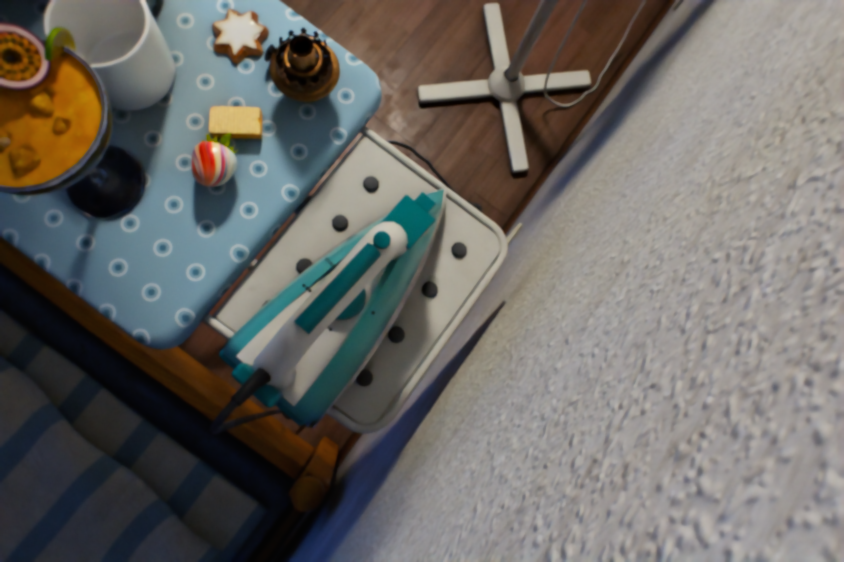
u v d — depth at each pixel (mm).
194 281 607
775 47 376
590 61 1696
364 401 629
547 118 1651
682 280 259
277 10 667
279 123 645
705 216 287
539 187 1550
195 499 946
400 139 1589
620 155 667
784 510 124
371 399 630
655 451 186
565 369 323
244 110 627
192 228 615
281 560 1089
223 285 616
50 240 597
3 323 951
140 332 592
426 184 677
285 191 634
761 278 198
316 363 549
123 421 953
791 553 115
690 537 145
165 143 627
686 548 143
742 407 161
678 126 488
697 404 182
